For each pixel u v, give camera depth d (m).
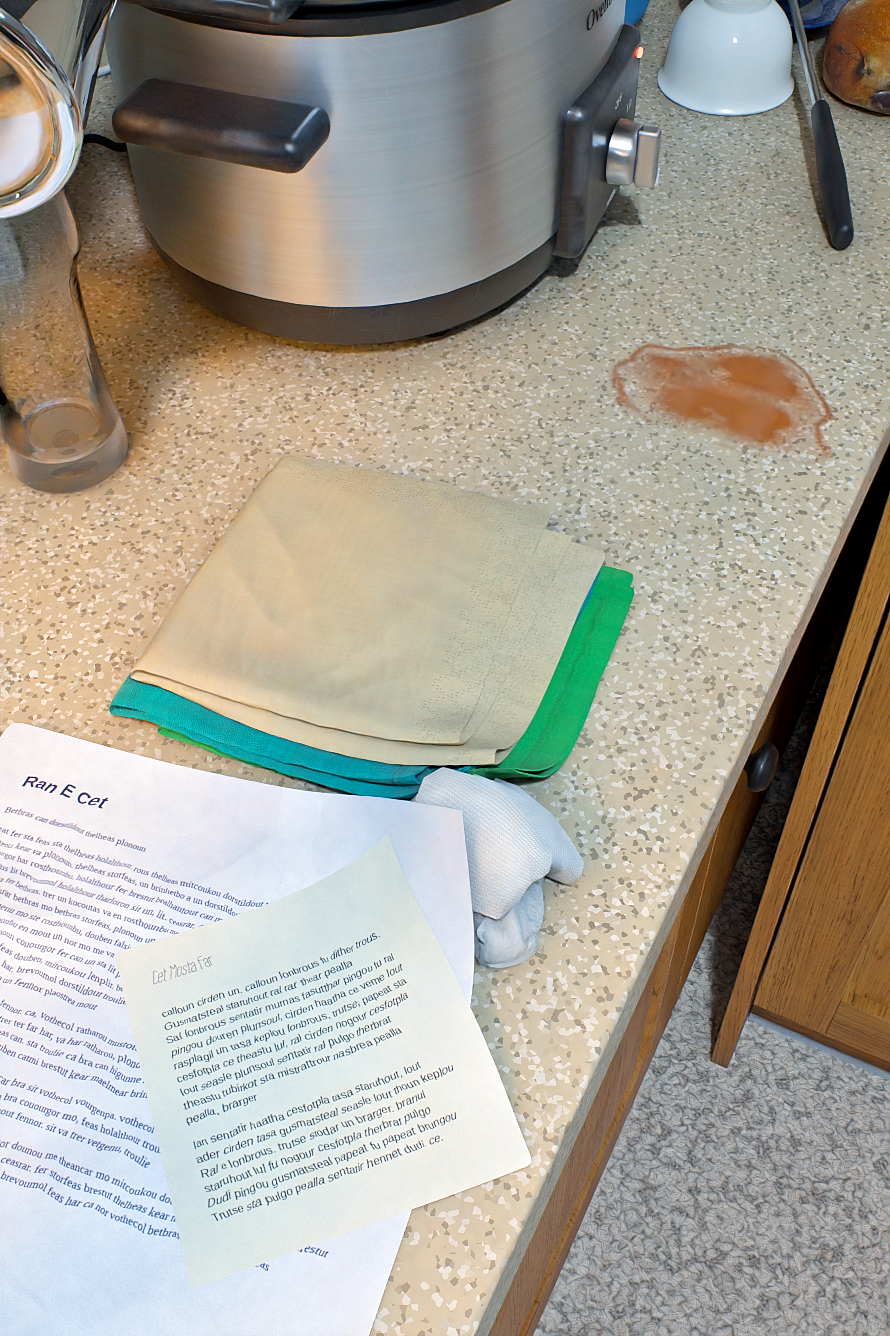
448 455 0.640
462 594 0.565
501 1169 0.423
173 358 0.692
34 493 0.629
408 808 0.464
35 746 0.533
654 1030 1.159
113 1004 0.462
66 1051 0.451
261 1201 0.418
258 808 0.507
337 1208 0.416
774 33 0.818
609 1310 1.250
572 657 0.556
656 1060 1.405
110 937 0.478
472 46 0.571
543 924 0.479
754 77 0.825
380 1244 0.409
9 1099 0.441
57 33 0.337
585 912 0.482
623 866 0.494
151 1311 0.399
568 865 0.478
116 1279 0.405
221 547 0.578
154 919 0.483
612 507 0.615
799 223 0.761
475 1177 0.422
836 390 0.666
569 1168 0.906
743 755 0.547
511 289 0.689
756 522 0.608
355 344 0.697
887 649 0.880
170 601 0.583
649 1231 1.295
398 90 0.571
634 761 0.524
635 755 0.526
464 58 0.573
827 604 1.283
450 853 0.448
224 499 0.624
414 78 0.569
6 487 0.632
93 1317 0.398
